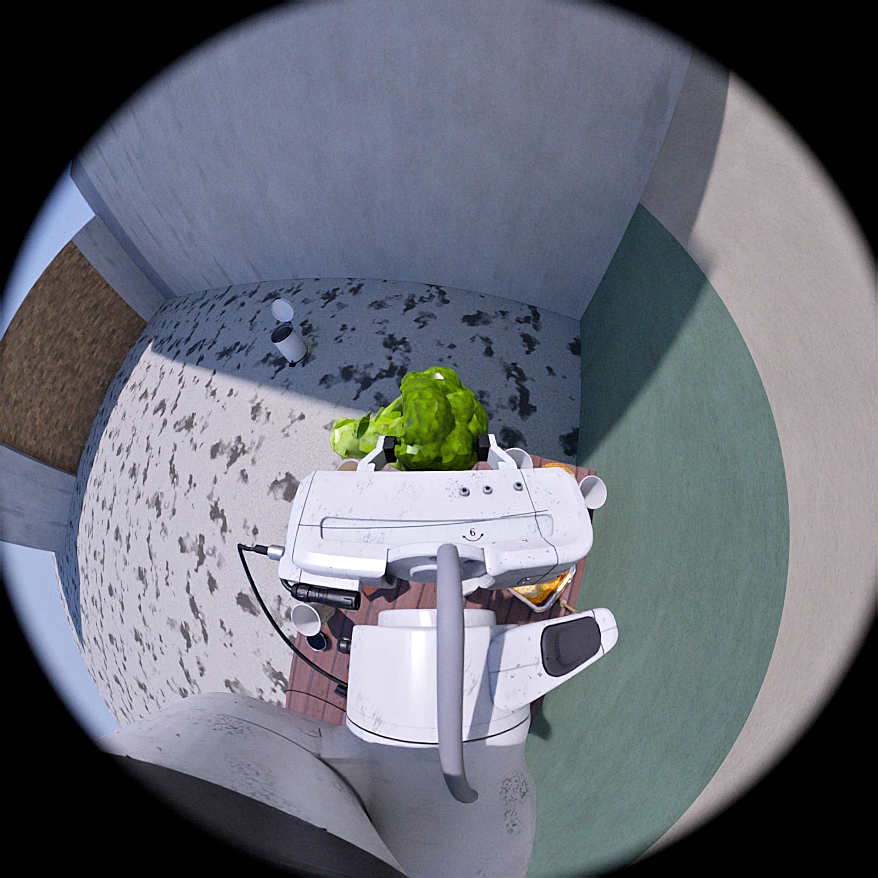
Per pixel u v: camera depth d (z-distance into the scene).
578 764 0.266
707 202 0.312
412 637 0.072
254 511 1.354
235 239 1.702
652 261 0.785
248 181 1.040
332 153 0.942
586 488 0.565
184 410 1.682
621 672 0.430
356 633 0.083
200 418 1.637
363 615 0.495
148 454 1.501
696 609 0.319
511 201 1.182
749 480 0.296
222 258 1.973
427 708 0.051
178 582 1.081
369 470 0.173
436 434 0.184
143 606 0.893
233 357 1.887
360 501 0.145
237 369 1.821
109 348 1.850
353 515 0.138
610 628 0.075
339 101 0.535
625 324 1.091
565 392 1.660
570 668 0.064
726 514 0.344
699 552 0.393
